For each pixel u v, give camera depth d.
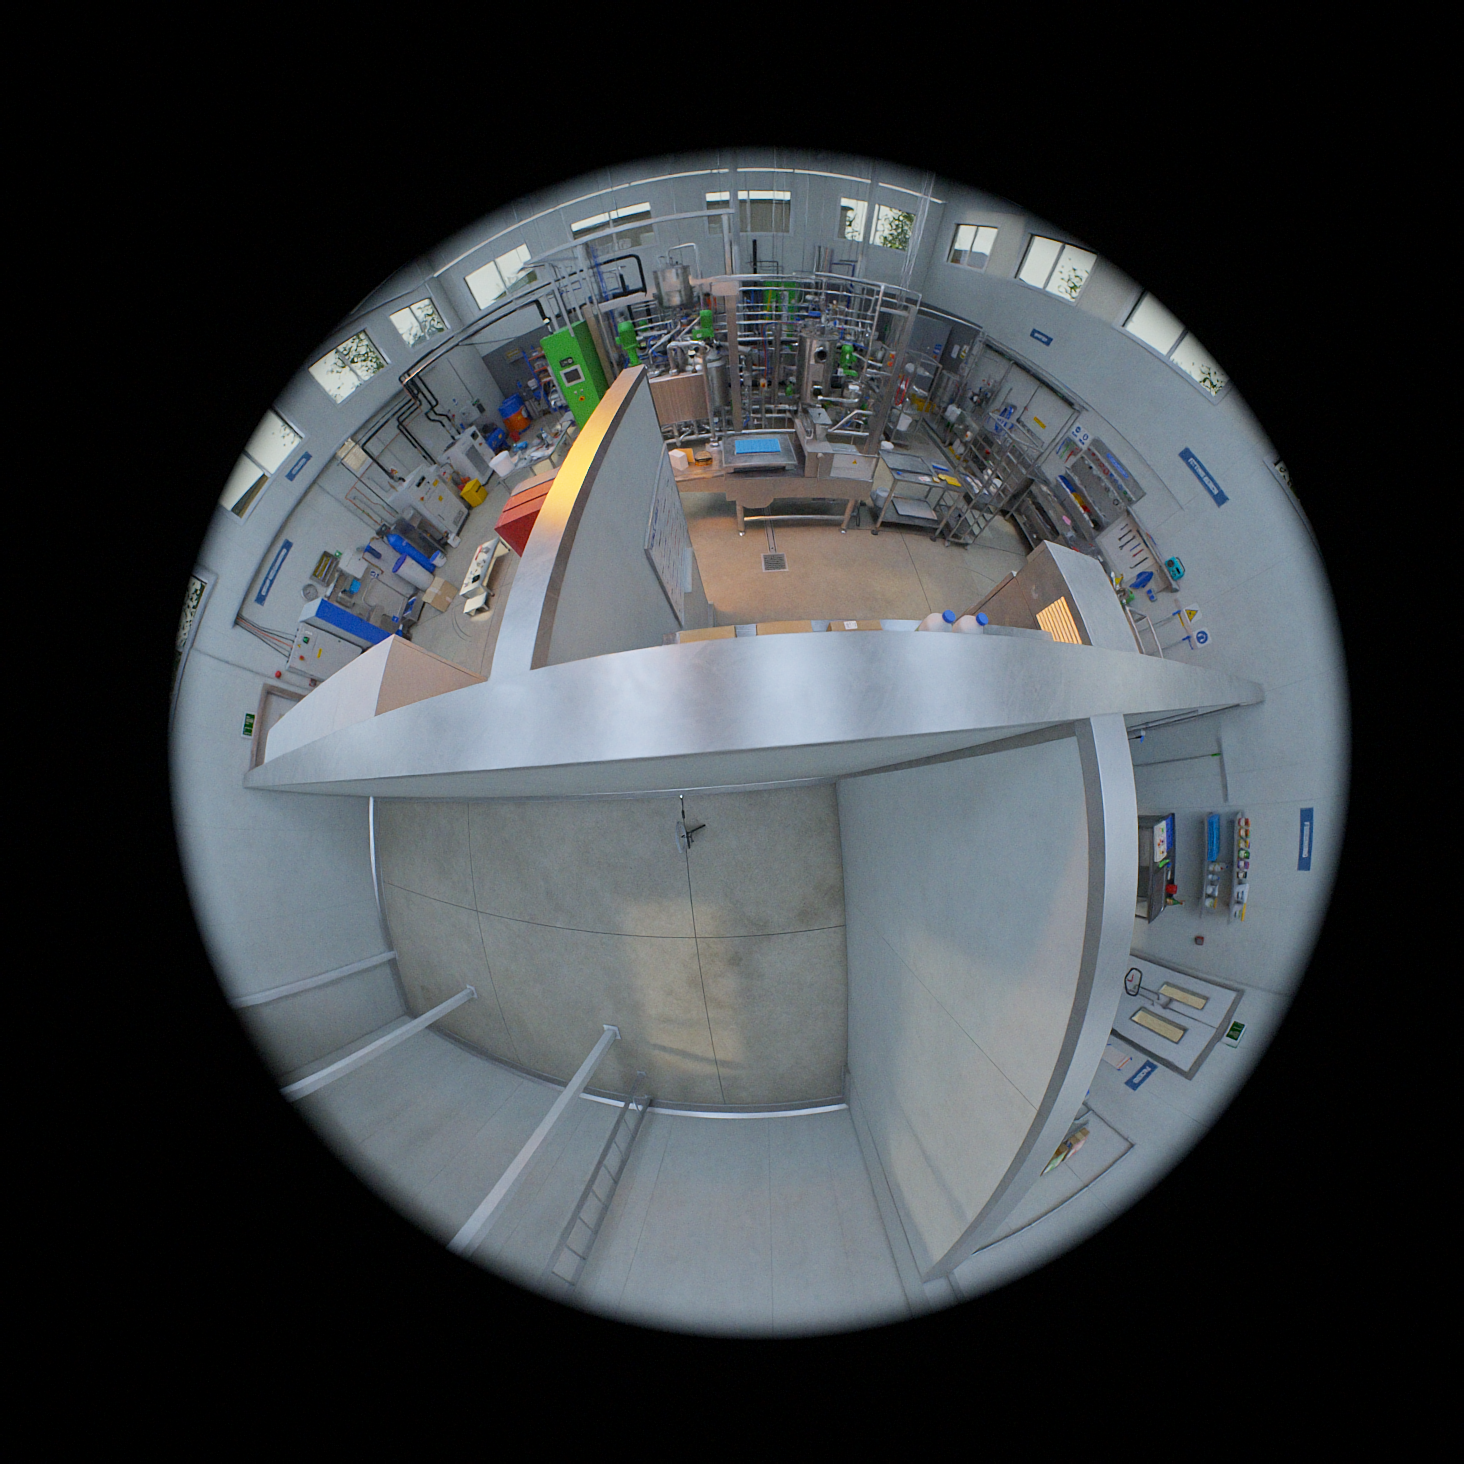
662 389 1.660
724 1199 0.835
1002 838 0.658
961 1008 0.710
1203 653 1.065
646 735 0.385
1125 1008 1.062
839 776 2.427
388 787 0.712
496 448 3.745
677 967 2.305
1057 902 0.442
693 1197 0.832
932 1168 0.455
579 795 2.451
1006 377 1.967
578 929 2.359
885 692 0.391
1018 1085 0.349
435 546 3.144
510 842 2.506
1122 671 0.401
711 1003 2.234
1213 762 1.045
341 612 1.618
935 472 2.312
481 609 3.049
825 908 2.400
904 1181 0.562
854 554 3.042
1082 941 0.348
